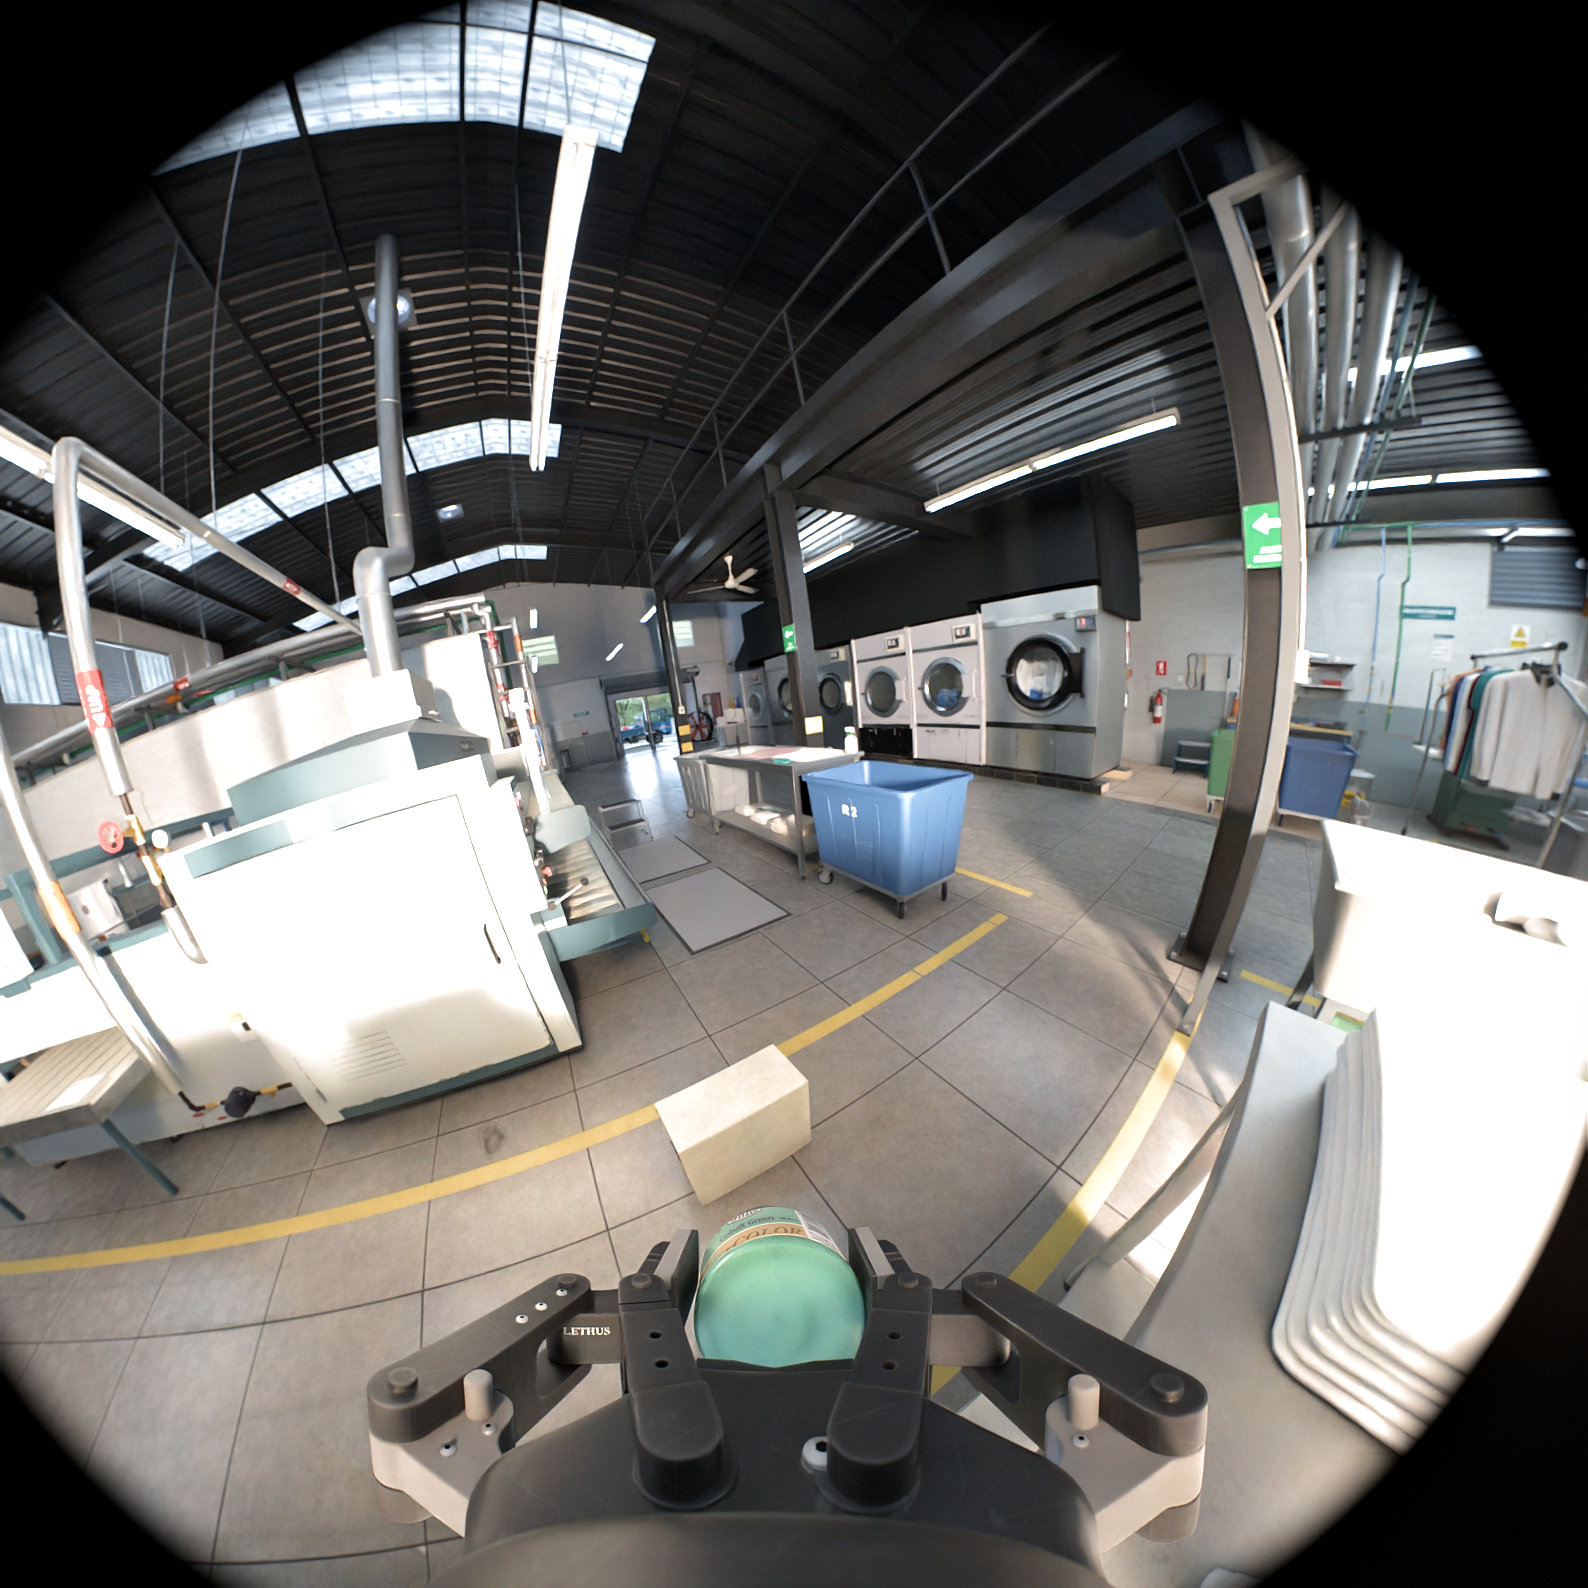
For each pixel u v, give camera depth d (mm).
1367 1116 113
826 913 2476
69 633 420
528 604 12537
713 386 4550
